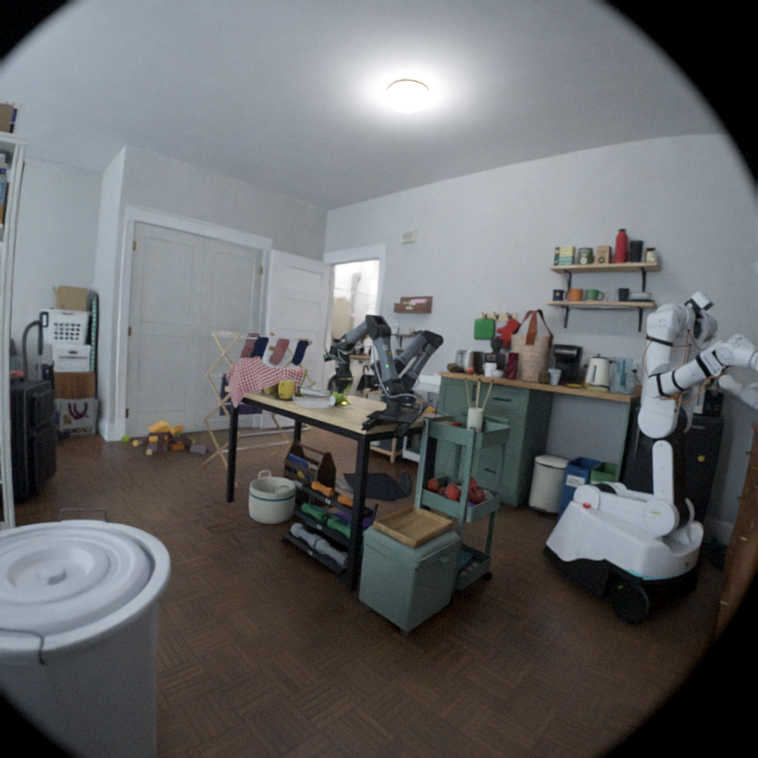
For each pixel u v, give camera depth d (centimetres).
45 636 59.5
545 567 198.4
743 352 105.7
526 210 318.2
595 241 280.0
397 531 151.1
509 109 245.9
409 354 200.6
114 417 362.1
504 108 245.7
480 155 316.4
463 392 307.8
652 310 253.7
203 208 394.6
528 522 255.4
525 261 320.3
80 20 173.6
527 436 277.8
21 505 211.9
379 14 176.6
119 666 68.4
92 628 62.5
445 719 106.7
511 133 275.6
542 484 270.7
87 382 385.2
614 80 195.6
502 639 143.3
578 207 287.8
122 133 314.1
